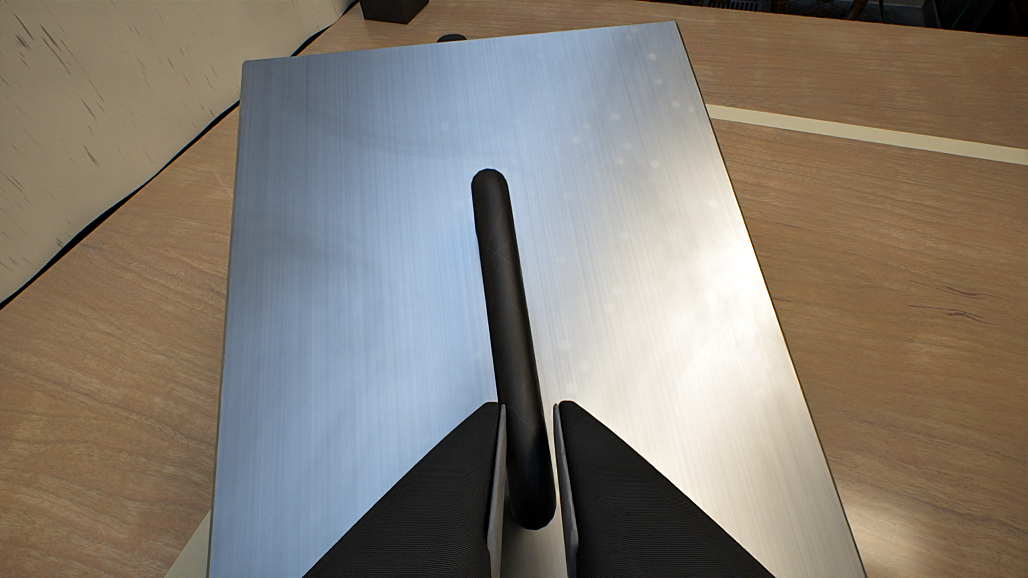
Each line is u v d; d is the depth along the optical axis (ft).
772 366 0.538
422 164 0.627
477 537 0.254
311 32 2.247
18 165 1.380
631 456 0.316
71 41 1.405
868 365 1.132
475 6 2.331
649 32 0.709
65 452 1.127
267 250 0.583
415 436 0.510
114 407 1.188
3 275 1.394
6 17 1.264
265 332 0.548
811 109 1.707
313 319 0.554
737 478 0.498
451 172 0.623
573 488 0.296
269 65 0.683
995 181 1.450
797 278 1.288
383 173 0.622
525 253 0.584
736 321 0.556
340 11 2.345
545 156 0.633
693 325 0.554
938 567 0.892
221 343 1.279
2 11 1.254
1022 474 0.975
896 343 1.161
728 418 0.518
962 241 1.327
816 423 1.060
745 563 0.224
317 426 0.513
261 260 0.579
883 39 1.942
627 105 0.663
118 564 0.980
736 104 1.750
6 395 1.227
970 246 1.315
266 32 2.007
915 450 1.015
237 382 0.528
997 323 1.175
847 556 0.474
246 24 1.910
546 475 0.386
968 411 1.055
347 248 0.585
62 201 1.501
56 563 0.988
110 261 1.481
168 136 1.738
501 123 0.651
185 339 1.294
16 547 1.011
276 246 0.585
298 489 0.491
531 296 0.565
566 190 0.615
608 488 0.282
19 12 1.284
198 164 1.737
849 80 1.794
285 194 0.610
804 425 0.517
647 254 0.585
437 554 0.235
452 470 0.306
